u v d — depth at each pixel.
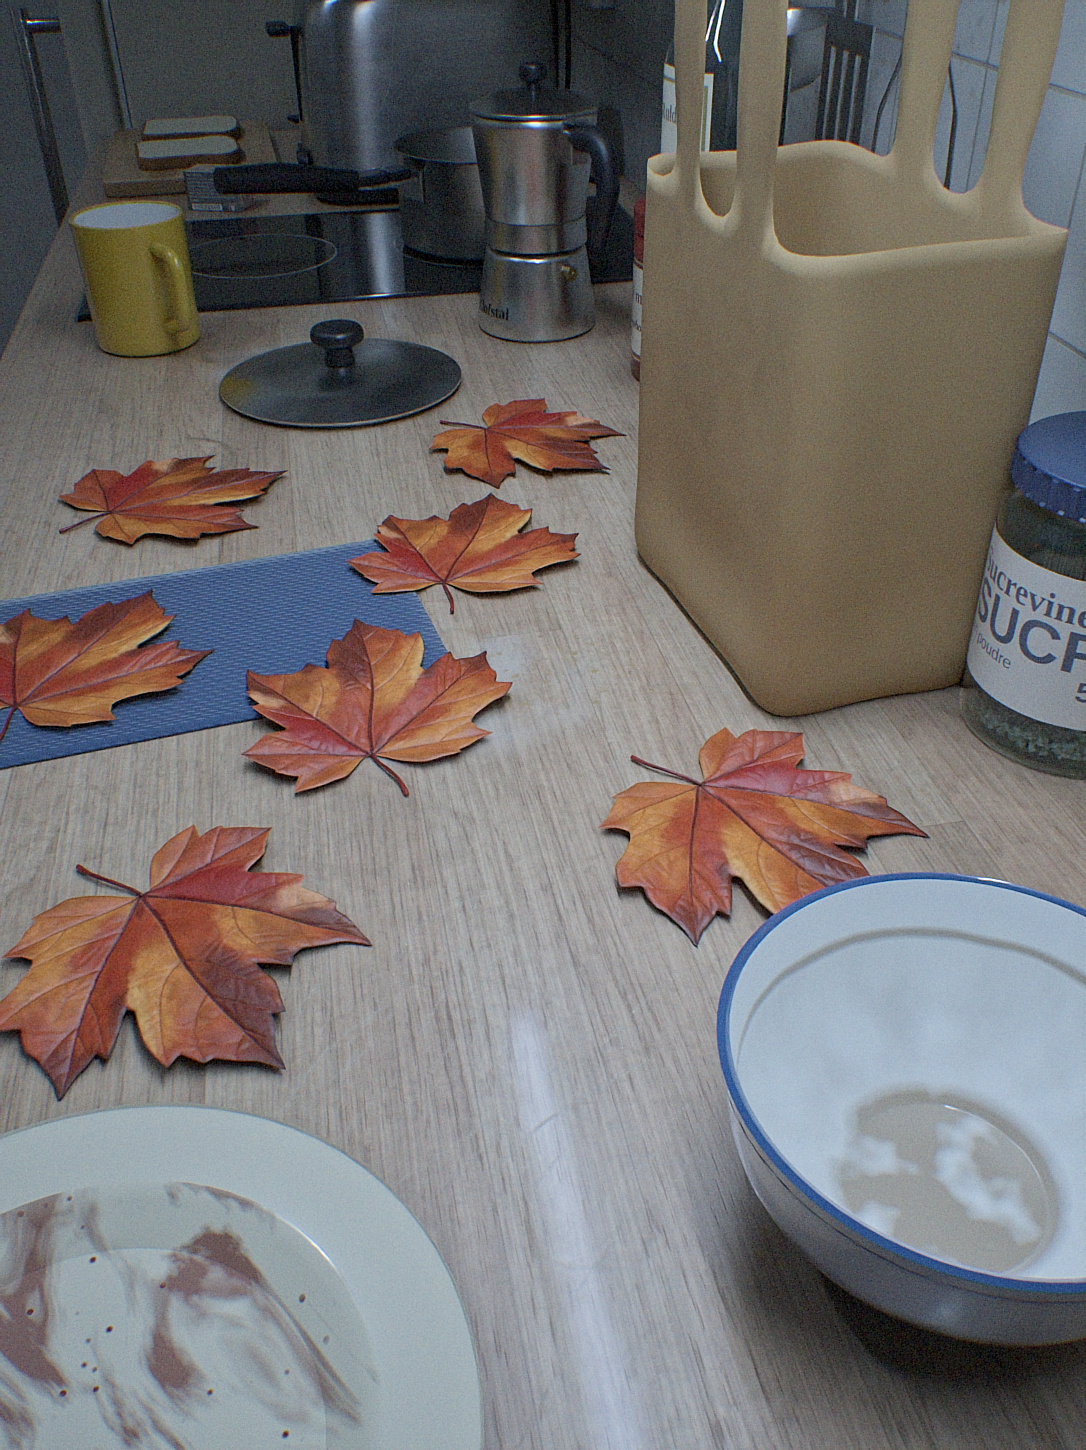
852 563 0.527
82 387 0.915
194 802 0.525
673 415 0.606
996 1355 0.332
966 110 0.708
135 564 0.695
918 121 0.555
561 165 0.910
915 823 0.507
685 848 0.492
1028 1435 0.315
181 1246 0.354
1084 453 0.491
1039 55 0.477
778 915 0.368
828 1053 0.386
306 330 1.012
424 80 1.280
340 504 0.752
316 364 0.898
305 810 0.519
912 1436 0.316
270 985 0.433
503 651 0.617
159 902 0.473
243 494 0.751
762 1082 0.368
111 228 0.907
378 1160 0.383
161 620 0.629
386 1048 0.418
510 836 0.504
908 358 0.482
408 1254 0.339
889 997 0.395
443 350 0.969
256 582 0.672
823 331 0.464
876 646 0.557
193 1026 0.419
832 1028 0.389
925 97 0.548
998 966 0.388
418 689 0.579
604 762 0.543
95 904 0.471
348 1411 0.313
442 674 0.590
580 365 0.938
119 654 0.604
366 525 0.729
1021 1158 0.370
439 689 0.582
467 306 1.056
